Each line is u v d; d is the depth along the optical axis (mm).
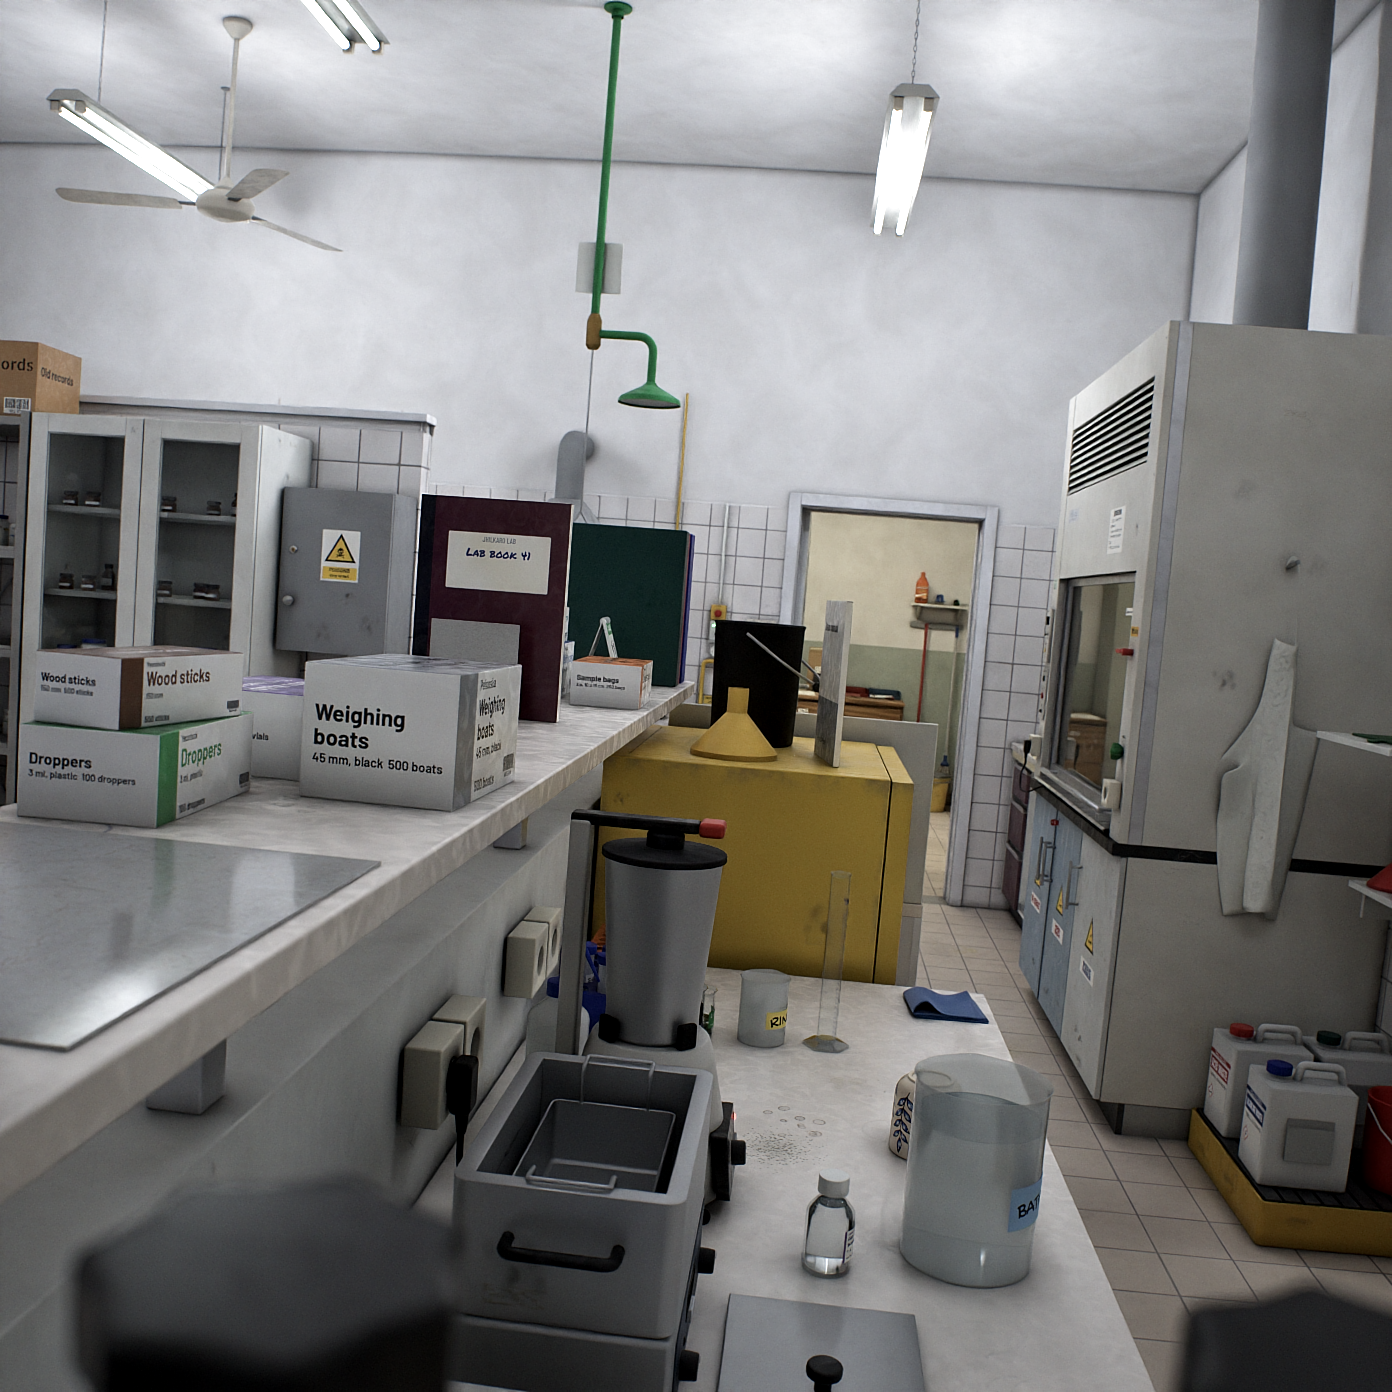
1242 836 3810
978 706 6812
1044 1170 1500
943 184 6656
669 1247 908
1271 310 4302
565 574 1745
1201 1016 3871
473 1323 925
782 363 6799
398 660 1131
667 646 2608
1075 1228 1358
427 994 1309
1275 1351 124
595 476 6932
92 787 874
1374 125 4359
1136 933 3871
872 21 4907
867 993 2155
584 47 5359
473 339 6938
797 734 2844
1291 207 4265
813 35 5075
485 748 1110
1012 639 6786
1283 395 3719
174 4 5168
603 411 6903
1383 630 3741
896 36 5021
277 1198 141
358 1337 117
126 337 7114
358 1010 1106
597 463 6926
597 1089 1167
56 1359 650
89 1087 457
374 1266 129
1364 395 3698
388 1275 127
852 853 2230
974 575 6898
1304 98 4236
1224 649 3788
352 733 1035
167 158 5500
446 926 1399
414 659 1161
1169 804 3835
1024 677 6795
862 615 10521
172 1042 520
